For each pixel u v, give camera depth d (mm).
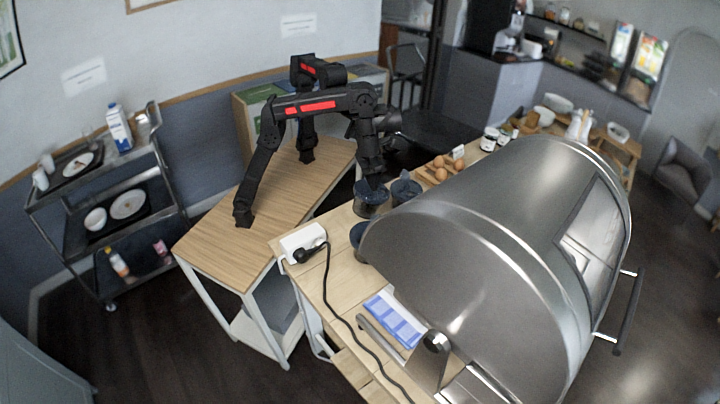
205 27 1348
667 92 2294
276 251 819
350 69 2029
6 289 842
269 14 1553
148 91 1325
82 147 1115
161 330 1293
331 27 1885
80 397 729
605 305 330
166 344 1239
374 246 484
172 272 1593
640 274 369
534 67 3057
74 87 977
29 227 1037
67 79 923
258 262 834
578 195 372
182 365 1172
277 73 1842
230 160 1970
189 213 1933
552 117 1514
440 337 408
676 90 2170
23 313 941
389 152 2671
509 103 3070
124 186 1424
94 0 812
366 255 521
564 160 440
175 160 1674
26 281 1092
